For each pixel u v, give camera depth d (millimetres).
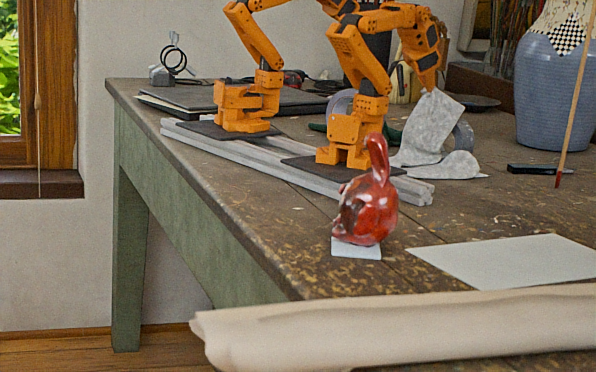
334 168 1481
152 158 2002
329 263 1171
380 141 1170
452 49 2694
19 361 2602
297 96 2121
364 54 1438
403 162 1600
